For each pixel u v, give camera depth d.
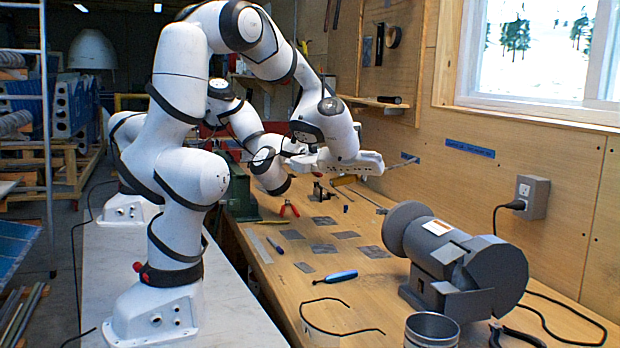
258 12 0.963
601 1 1.169
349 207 1.874
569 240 1.167
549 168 1.220
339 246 1.448
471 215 1.533
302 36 3.174
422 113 1.792
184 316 0.971
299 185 2.206
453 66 1.724
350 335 0.957
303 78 1.269
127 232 1.563
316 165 1.465
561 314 1.070
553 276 1.219
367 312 1.052
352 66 2.344
